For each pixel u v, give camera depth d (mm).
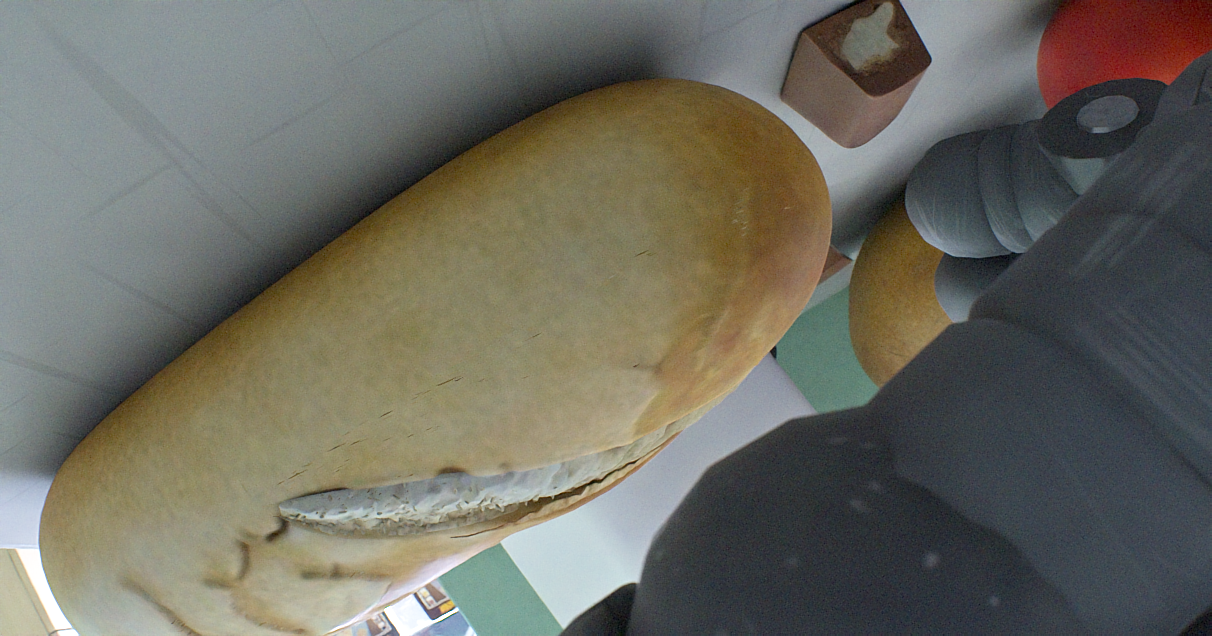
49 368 98
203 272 103
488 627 474
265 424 103
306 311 106
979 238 79
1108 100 70
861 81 137
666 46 118
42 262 80
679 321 103
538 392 102
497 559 486
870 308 308
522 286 100
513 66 102
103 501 108
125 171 77
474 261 101
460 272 101
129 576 106
